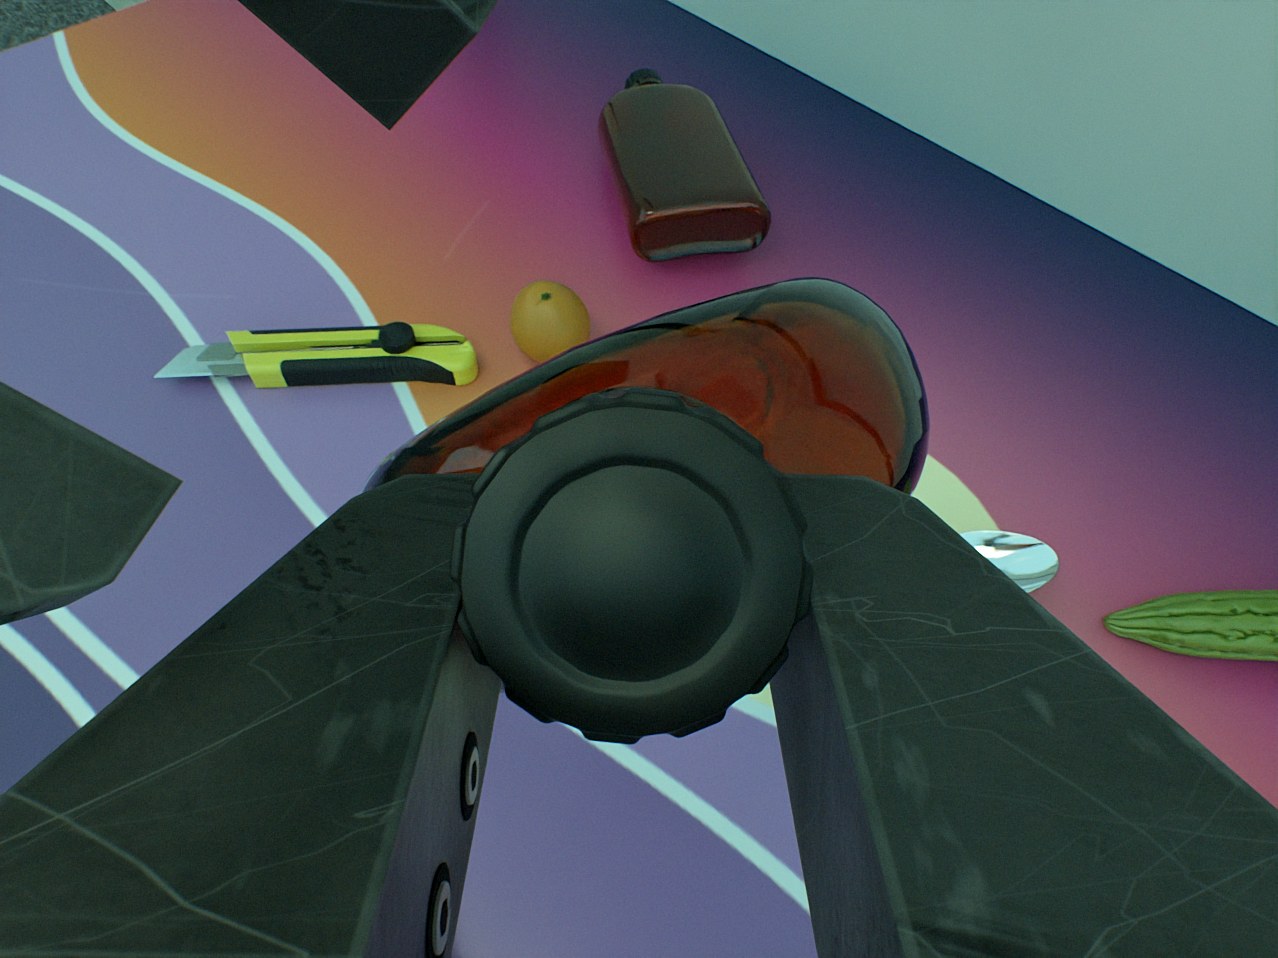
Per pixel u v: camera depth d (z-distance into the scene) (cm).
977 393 54.0
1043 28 57.9
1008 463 50.9
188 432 51.1
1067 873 5.7
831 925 7.2
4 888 5.6
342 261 59.8
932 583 8.3
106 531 7.0
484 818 38.9
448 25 10.7
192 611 44.5
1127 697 7.1
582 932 36.4
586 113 70.5
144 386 53.1
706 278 59.5
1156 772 6.4
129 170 65.2
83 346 54.9
